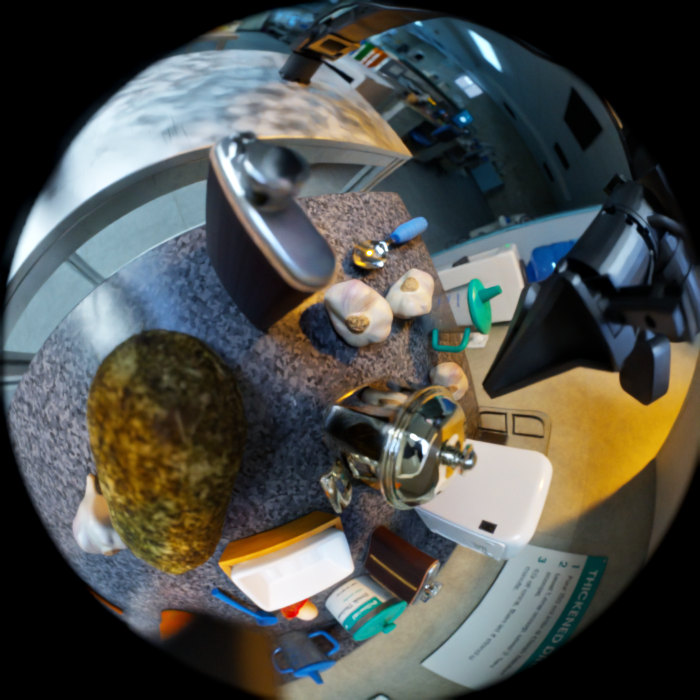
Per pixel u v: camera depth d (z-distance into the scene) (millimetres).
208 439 66
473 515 175
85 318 62
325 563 151
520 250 905
